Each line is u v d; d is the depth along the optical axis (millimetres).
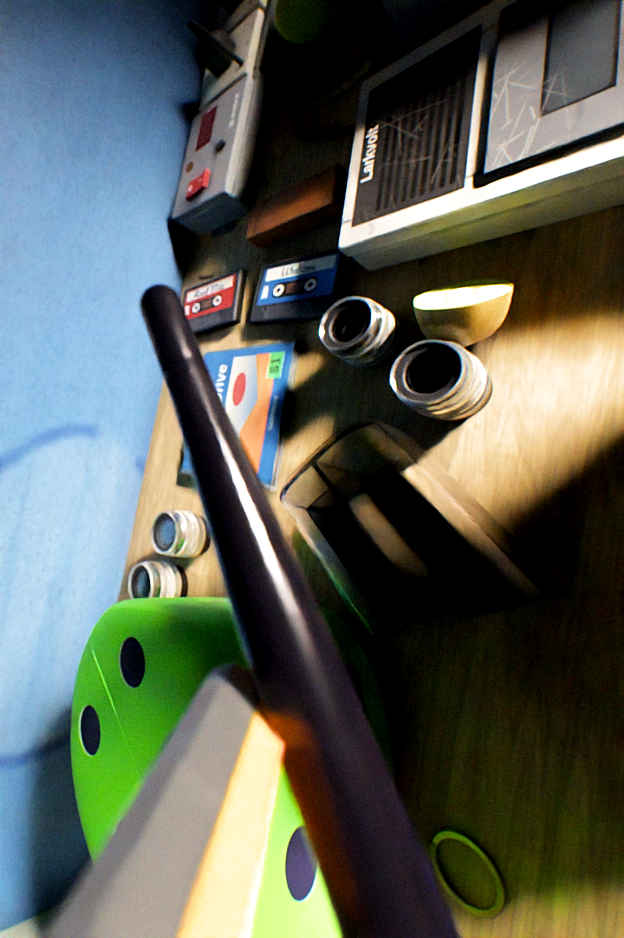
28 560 490
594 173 231
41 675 506
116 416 547
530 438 264
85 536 530
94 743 285
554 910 217
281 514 392
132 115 540
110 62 519
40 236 480
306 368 405
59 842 530
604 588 227
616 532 228
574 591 236
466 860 247
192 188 526
